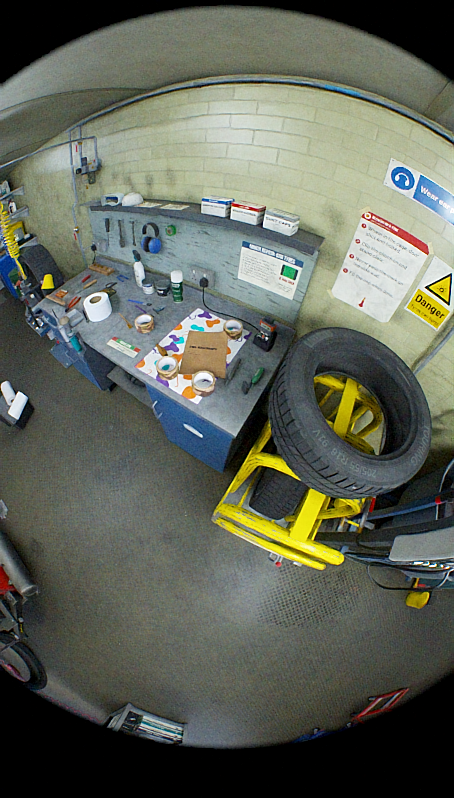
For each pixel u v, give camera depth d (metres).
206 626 0.926
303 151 0.532
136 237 1.221
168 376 0.976
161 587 1.084
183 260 1.197
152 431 1.772
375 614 0.889
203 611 1.003
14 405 1.442
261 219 0.754
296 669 0.632
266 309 1.168
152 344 1.116
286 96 0.357
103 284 1.413
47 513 1.223
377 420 0.919
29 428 1.597
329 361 0.970
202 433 1.094
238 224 0.711
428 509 0.795
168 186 0.884
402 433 0.764
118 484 1.488
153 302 1.311
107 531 1.265
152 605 0.983
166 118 0.565
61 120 0.435
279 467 0.727
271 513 1.133
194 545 1.304
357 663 0.550
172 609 0.987
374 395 0.859
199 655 0.746
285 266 0.937
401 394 0.803
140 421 1.809
